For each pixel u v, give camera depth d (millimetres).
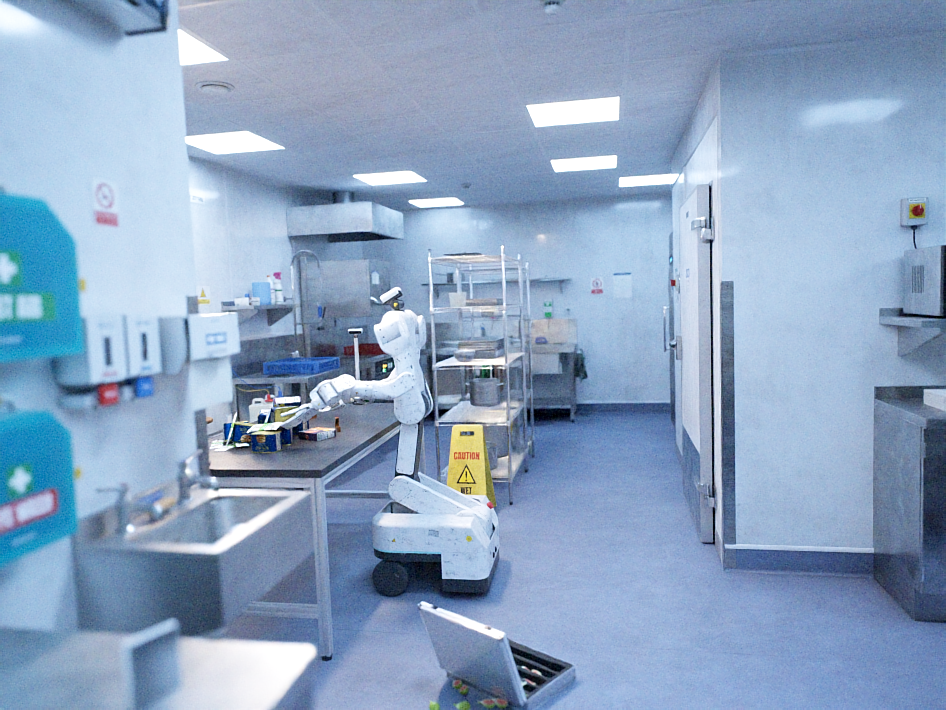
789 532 3545
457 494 3669
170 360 1801
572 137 5130
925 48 3249
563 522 4490
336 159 5599
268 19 2813
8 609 1420
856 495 3468
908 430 3021
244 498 1977
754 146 3428
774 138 3408
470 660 2499
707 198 3852
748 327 3503
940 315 2946
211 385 1908
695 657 2781
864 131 3328
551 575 3648
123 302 1776
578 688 2593
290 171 6031
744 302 3497
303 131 4654
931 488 2889
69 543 1583
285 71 3446
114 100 1759
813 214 3401
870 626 2979
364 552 4085
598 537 4190
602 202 8340
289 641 3038
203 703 1019
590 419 8135
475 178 6734
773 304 3471
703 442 3963
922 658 2711
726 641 2898
